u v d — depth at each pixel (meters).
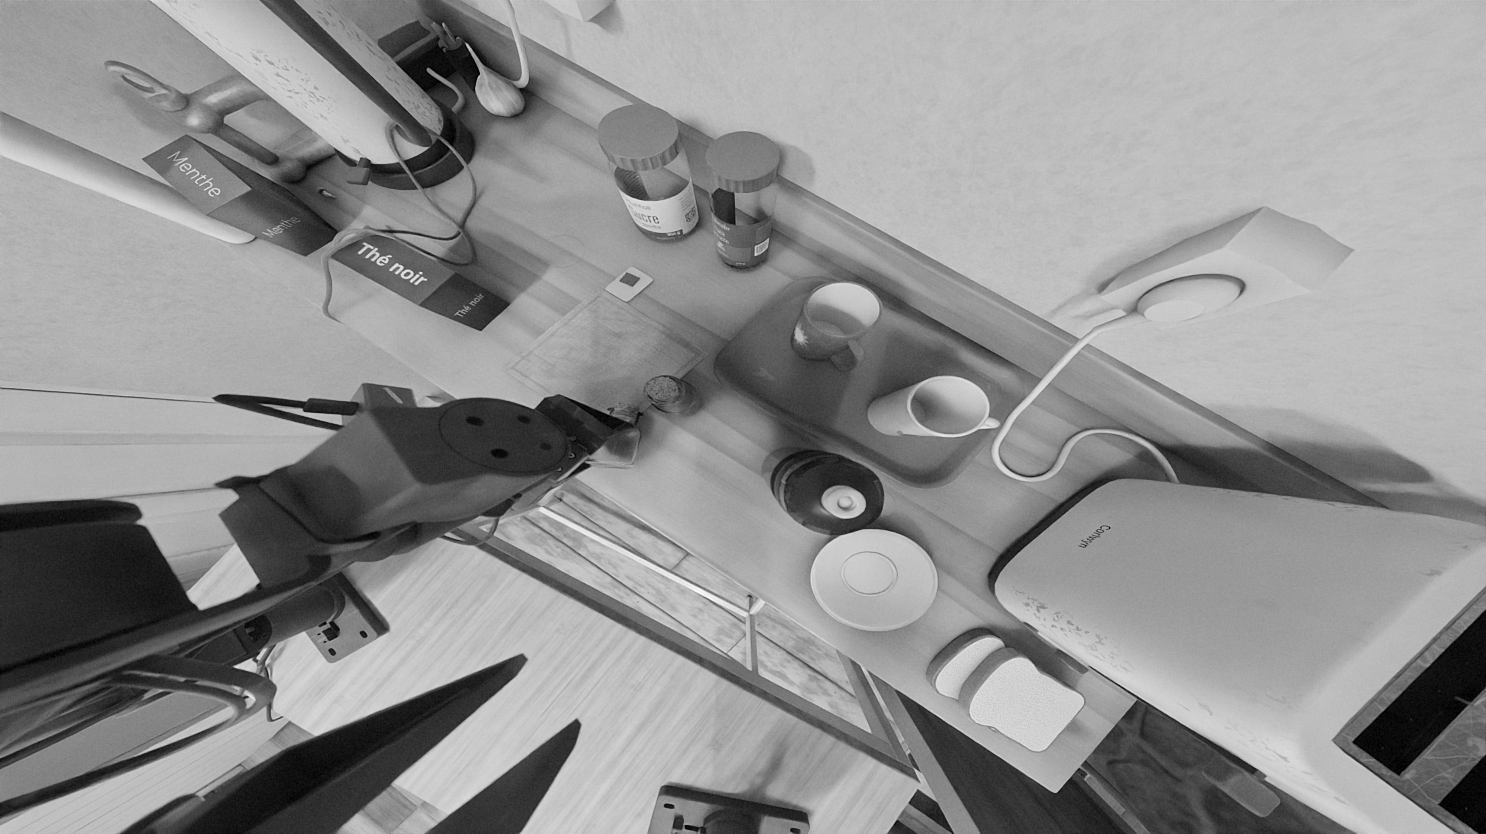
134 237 0.404
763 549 0.352
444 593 0.378
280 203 0.350
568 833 0.347
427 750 0.096
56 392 0.455
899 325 0.370
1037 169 0.212
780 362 0.375
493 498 0.132
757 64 0.249
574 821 0.348
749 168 0.254
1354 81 0.130
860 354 0.292
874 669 0.336
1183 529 0.255
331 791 0.083
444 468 0.103
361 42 0.308
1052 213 0.229
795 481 0.181
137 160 0.368
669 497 0.360
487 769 0.355
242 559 0.385
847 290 0.299
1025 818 0.445
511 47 0.369
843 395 0.370
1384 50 0.122
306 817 0.079
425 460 0.100
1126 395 0.324
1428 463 0.238
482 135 0.420
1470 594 0.165
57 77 0.310
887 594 0.338
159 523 0.685
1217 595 0.210
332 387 0.717
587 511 1.194
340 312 0.390
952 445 0.361
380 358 0.743
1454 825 0.152
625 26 0.282
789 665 1.123
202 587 0.381
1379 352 0.199
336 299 0.392
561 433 0.161
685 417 0.371
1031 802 0.497
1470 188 0.136
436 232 0.403
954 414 0.311
